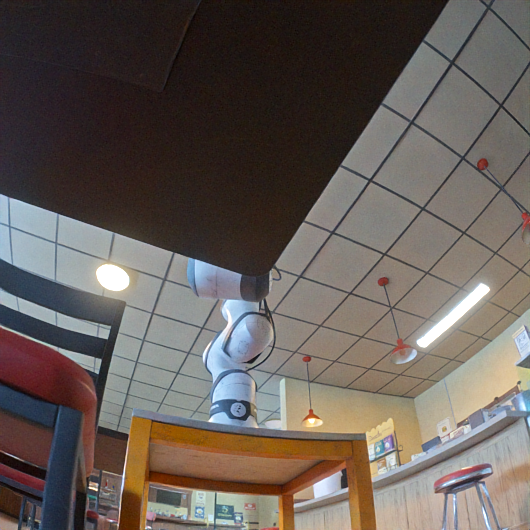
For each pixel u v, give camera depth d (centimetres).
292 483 87.9
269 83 36.0
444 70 215.1
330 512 307.8
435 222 315.5
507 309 414.0
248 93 36.8
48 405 20.1
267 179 44.7
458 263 352.8
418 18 29.5
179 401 566.0
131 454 51.8
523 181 277.3
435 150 263.8
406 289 379.4
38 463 38.8
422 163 273.1
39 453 33.4
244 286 76.5
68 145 39.7
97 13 27.6
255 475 85.4
